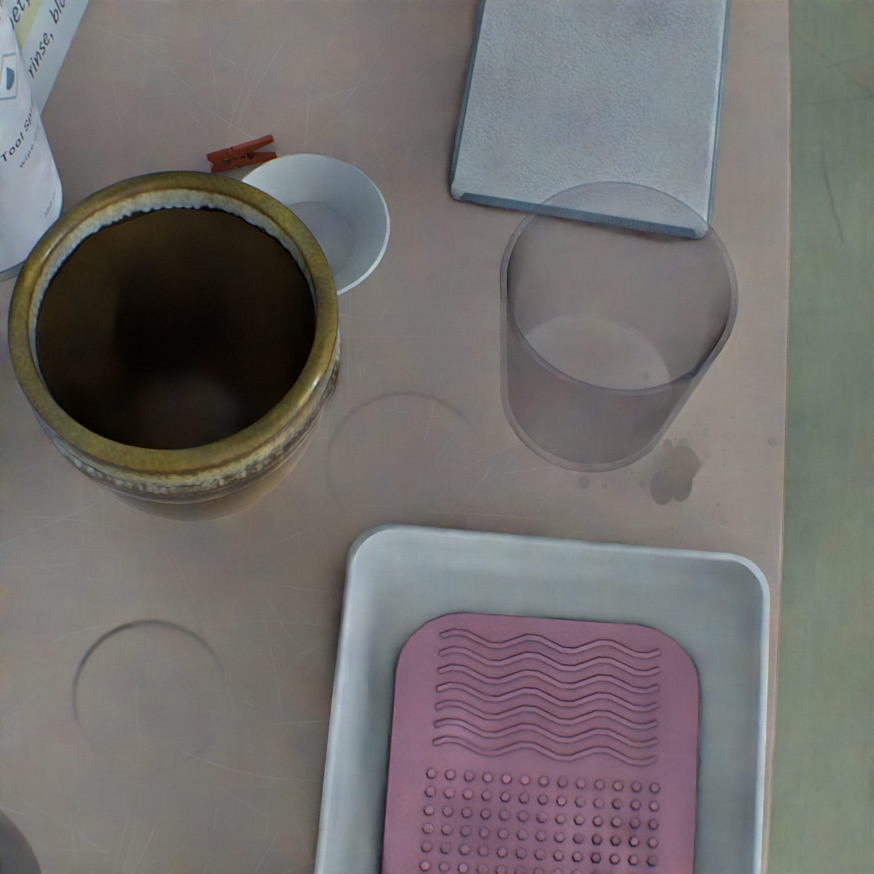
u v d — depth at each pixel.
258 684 0.555
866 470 1.402
